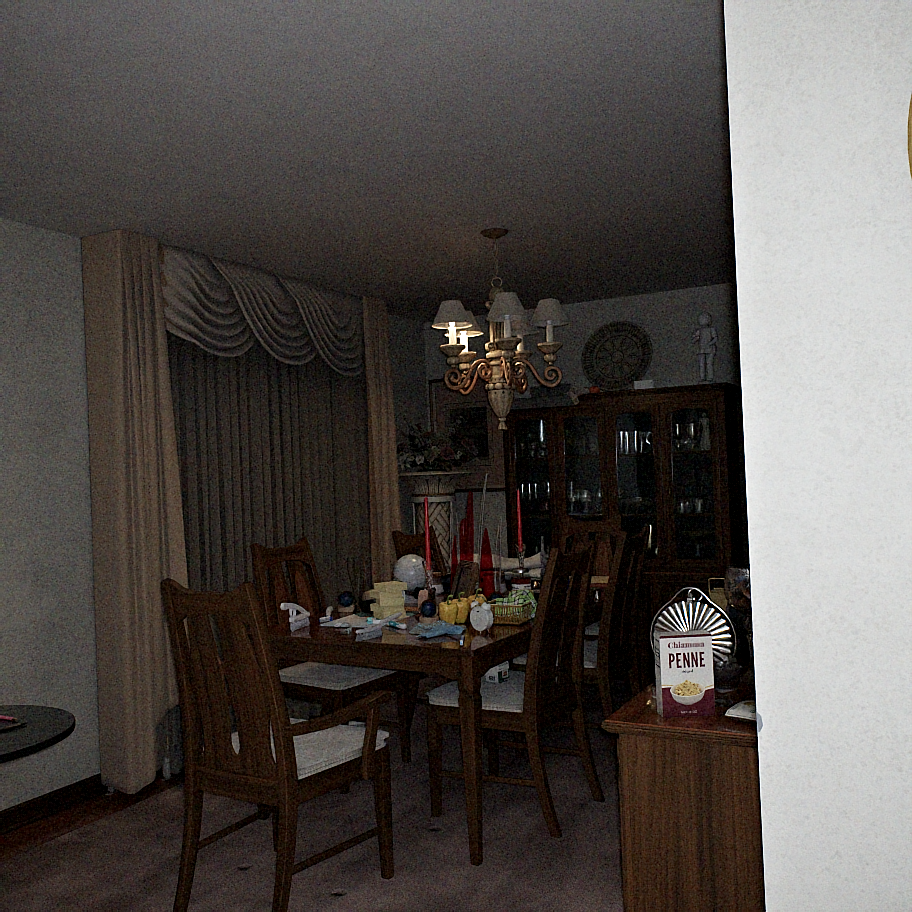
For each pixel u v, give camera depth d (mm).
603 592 4307
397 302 5842
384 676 4076
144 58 2352
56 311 3897
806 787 1220
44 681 3766
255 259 4549
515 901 2807
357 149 3070
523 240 4383
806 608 1220
